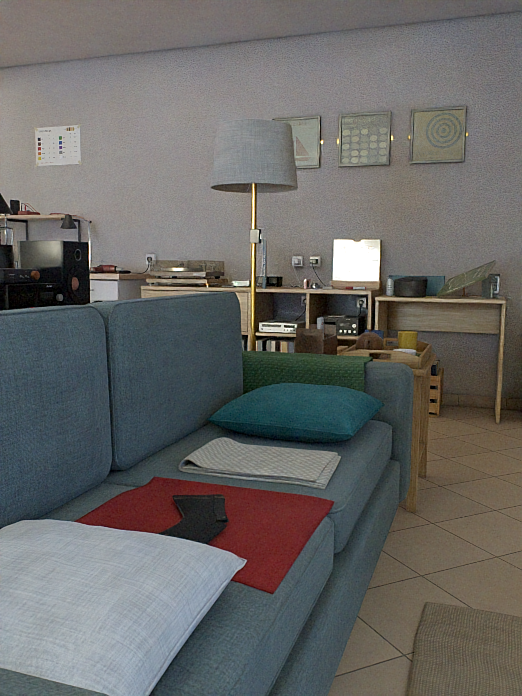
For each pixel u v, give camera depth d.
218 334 2.020
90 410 1.370
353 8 4.057
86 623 0.709
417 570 2.029
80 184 5.227
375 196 4.492
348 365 2.178
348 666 1.538
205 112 4.822
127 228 5.135
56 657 0.665
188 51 4.813
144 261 5.118
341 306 4.652
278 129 2.642
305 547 1.176
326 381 2.195
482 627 1.696
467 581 1.960
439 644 1.617
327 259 4.648
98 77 5.073
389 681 1.484
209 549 0.939
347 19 4.238
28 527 0.961
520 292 4.261
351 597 1.395
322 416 1.758
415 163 4.367
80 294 2.330
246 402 1.859
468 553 2.153
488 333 4.352
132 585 0.791
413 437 2.474
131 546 0.880
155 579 0.814
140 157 5.032
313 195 4.630
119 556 0.852
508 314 4.299
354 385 2.170
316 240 4.659
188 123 4.875
